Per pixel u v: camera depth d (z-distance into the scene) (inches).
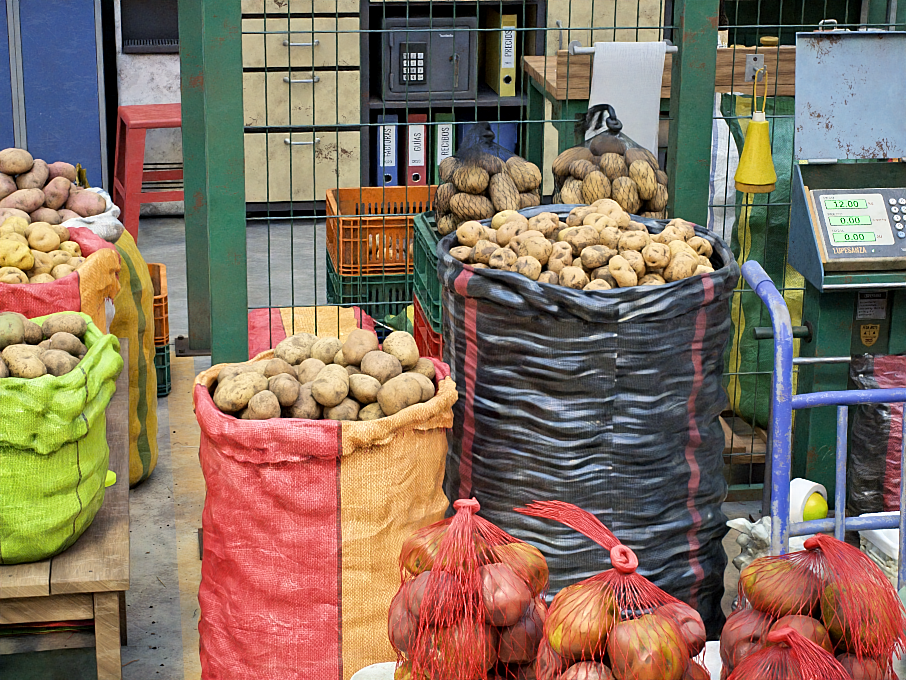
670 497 134.44
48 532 125.09
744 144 165.56
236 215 160.91
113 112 287.75
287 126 160.61
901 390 128.30
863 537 143.56
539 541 133.64
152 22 275.15
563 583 133.86
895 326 155.97
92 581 124.30
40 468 123.41
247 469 124.22
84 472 125.56
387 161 279.50
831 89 153.84
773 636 59.37
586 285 129.59
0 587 123.25
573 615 63.31
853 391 127.87
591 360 129.68
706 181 166.68
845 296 154.50
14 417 120.89
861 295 155.09
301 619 126.15
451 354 137.19
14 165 156.25
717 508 139.34
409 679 68.34
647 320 128.90
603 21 274.12
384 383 127.69
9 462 122.74
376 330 209.37
